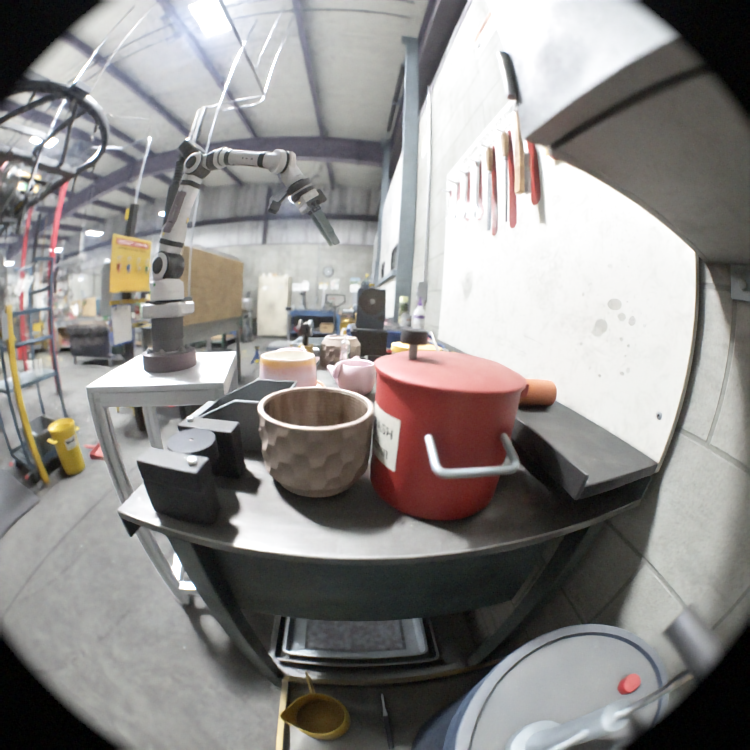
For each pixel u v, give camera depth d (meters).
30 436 0.777
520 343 0.657
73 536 0.680
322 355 0.925
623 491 0.277
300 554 0.217
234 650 0.548
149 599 0.614
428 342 1.206
